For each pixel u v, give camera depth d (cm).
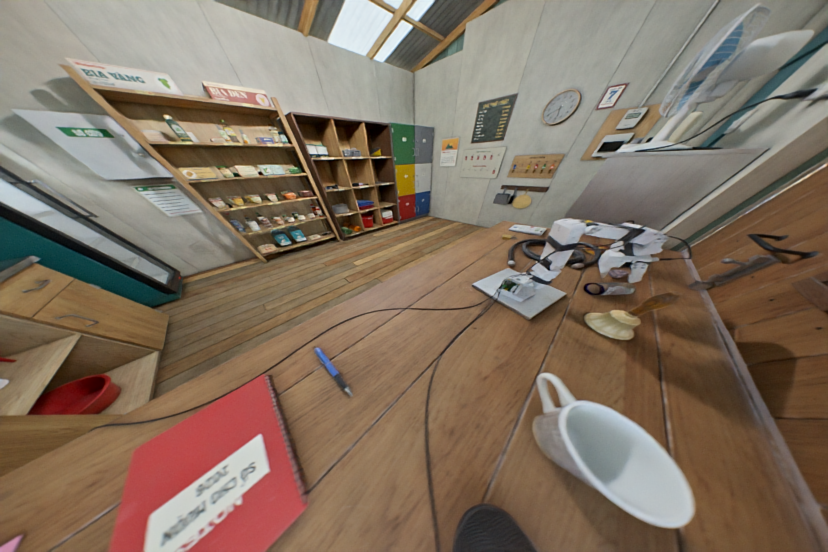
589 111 169.5
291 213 238.1
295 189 231.2
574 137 185.7
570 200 218.8
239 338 129.6
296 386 29.7
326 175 246.5
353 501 19.4
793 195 44.2
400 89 248.6
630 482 16.7
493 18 173.9
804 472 19.5
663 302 28.7
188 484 20.2
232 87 140.6
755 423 23.8
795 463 20.3
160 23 122.9
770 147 48.5
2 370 72.3
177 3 122.9
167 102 133.3
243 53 150.8
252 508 18.6
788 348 26.9
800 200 41.8
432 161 311.2
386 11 167.4
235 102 143.4
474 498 19.3
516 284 40.1
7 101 106.9
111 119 123.3
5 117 108.7
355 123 208.6
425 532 17.6
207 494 19.4
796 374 24.6
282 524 17.7
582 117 174.4
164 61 130.9
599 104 162.9
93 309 100.0
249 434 23.8
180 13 125.3
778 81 93.6
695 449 21.9
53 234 109.4
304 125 201.9
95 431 25.4
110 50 117.4
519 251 69.6
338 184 258.3
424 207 367.5
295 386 29.7
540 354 33.1
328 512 18.8
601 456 20.0
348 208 284.9
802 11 100.7
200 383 30.6
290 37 162.2
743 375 29.0
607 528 17.5
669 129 67.1
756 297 35.3
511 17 166.6
